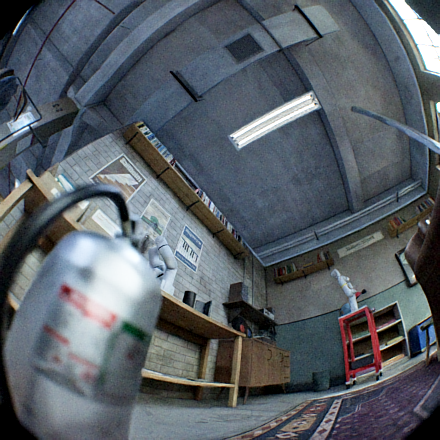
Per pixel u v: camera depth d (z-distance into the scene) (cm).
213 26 154.1
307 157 283.1
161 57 192.0
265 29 119.7
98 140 142.9
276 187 331.7
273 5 112.8
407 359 78.6
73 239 15.9
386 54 103.5
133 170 174.2
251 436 30.4
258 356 146.1
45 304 9.6
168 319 129.5
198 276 198.2
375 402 26.9
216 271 231.2
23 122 98.9
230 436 31.4
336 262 284.1
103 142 148.2
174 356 123.7
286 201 349.2
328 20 86.3
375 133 220.3
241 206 370.4
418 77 72.1
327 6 84.3
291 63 182.5
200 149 299.4
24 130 102.3
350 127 229.0
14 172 351.2
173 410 59.6
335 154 267.3
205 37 168.6
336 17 96.3
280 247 373.8
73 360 8.0
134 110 254.9
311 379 169.3
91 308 12.2
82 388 6.8
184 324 132.6
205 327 130.8
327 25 93.1
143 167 189.9
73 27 100.8
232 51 146.5
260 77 207.7
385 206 270.6
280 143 275.3
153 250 132.5
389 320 151.2
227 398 136.8
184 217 220.8
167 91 187.2
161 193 201.1
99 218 103.9
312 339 218.3
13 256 5.7
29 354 5.4
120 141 170.0
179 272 176.7
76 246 15.2
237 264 287.0
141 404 54.2
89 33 129.2
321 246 327.4
